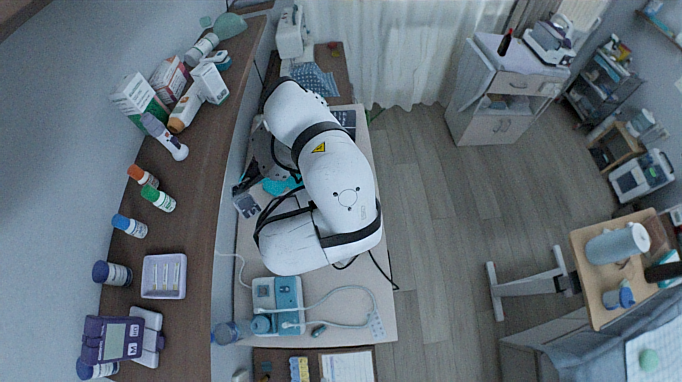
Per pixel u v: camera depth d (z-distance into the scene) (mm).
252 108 1028
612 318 482
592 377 446
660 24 752
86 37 220
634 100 1271
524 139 1822
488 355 1114
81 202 238
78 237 226
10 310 108
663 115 1006
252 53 484
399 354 1181
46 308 154
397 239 1506
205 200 307
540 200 1547
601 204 1472
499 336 1158
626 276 535
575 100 1795
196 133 369
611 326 590
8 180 130
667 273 415
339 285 662
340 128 290
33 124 160
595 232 633
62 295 182
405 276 1395
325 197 241
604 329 602
